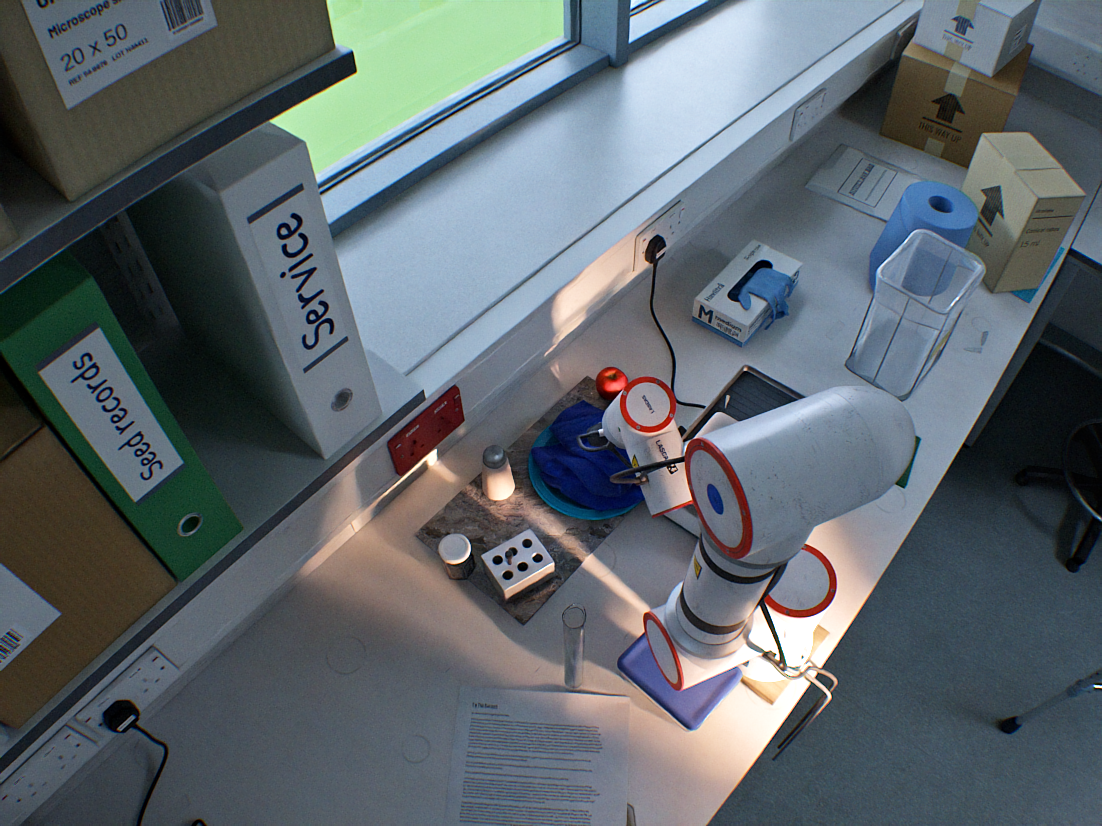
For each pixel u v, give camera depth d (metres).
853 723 2.018
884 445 0.696
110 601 0.579
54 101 0.356
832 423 0.696
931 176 2.005
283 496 0.692
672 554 1.344
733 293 1.678
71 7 0.334
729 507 0.693
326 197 1.472
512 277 1.375
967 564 2.295
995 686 2.057
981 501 2.430
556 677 1.216
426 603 1.293
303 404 0.651
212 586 1.038
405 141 1.579
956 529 2.371
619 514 1.369
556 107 1.713
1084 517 2.380
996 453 2.543
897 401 0.739
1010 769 1.909
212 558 0.654
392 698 1.195
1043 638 2.135
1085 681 1.683
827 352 1.618
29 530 0.481
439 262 1.402
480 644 1.250
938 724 2.002
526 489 1.422
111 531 0.546
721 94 1.748
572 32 1.837
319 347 0.629
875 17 2.038
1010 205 1.596
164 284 0.743
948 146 2.020
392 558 1.344
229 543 0.663
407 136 1.585
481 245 1.428
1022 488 2.455
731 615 0.897
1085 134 2.183
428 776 1.121
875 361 1.598
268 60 0.451
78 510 0.511
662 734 1.158
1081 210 1.938
